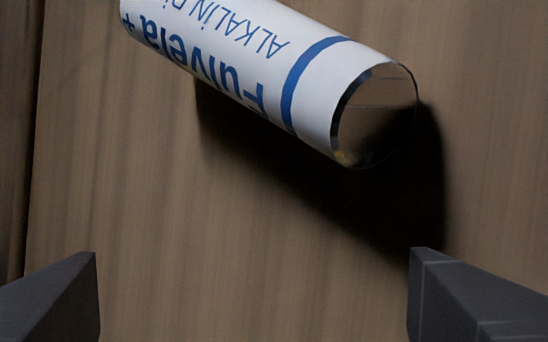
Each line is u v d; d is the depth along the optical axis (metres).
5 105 0.262
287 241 0.198
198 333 0.215
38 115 0.253
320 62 0.174
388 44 0.182
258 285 0.204
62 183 0.246
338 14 0.189
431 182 0.176
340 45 0.175
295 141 0.196
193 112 0.215
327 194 0.191
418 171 0.178
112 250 0.234
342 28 0.188
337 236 0.190
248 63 0.182
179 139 0.218
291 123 0.177
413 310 0.141
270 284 0.201
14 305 0.125
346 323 0.189
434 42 0.175
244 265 0.206
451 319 0.124
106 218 0.235
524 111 0.164
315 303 0.194
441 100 0.174
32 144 0.259
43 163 0.251
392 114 0.174
